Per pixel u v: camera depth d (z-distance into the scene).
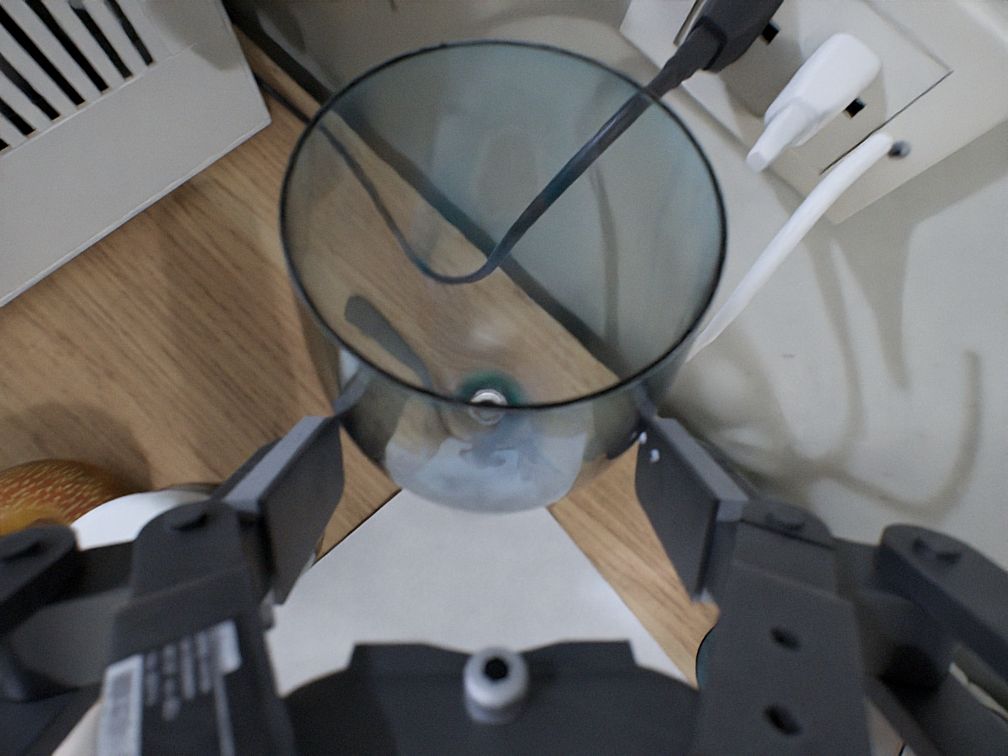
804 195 0.187
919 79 0.139
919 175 0.162
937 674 0.065
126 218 0.305
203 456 0.295
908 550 0.065
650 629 0.320
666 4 0.170
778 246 0.134
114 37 0.229
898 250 0.185
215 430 0.300
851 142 0.163
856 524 0.344
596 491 0.335
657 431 0.103
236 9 0.423
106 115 0.251
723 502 0.078
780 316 0.250
